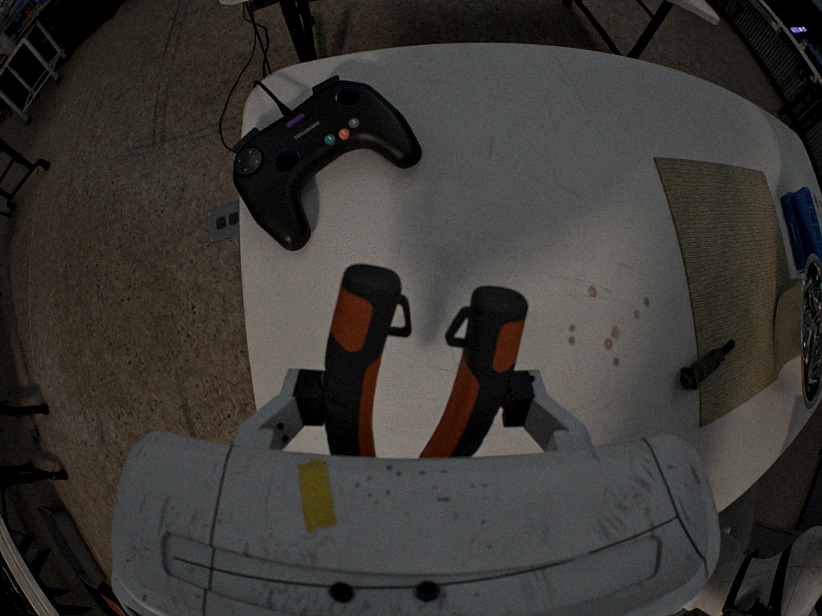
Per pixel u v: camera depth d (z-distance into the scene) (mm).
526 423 146
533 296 328
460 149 346
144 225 985
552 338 324
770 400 309
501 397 143
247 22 1092
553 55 365
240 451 109
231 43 1077
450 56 362
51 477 757
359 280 122
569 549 81
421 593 74
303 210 320
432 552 84
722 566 253
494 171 343
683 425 311
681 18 1154
